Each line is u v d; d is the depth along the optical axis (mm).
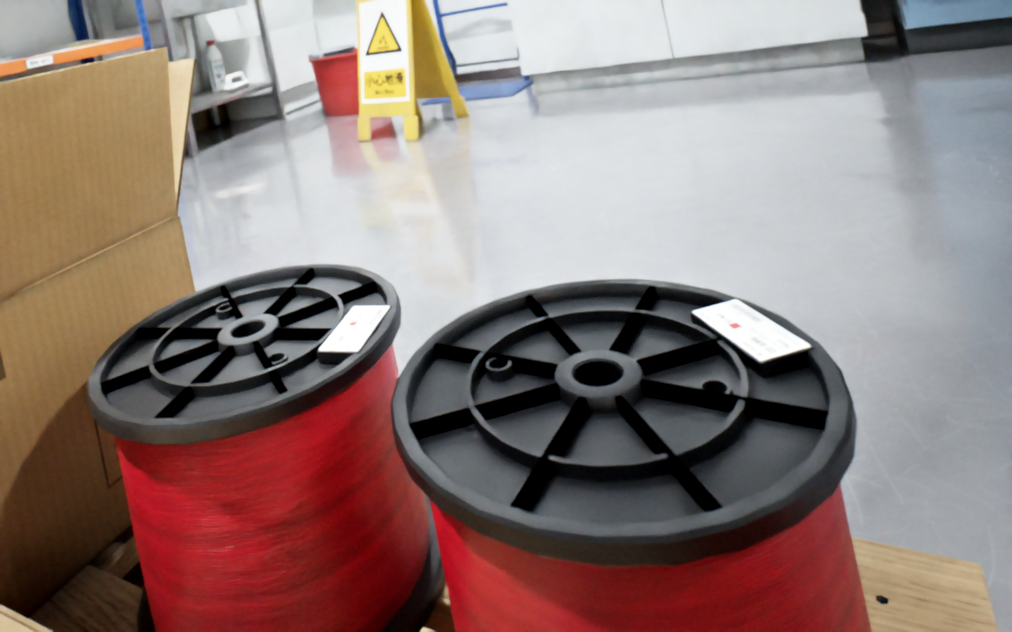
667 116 1957
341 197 1817
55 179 508
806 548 252
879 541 546
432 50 2502
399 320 435
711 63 2358
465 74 3342
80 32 3032
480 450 303
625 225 1262
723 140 1637
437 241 1372
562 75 2637
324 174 2100
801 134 1565
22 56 2814
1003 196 1074
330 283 518
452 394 348
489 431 304
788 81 2070
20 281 488
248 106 3544
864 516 571
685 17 2332
